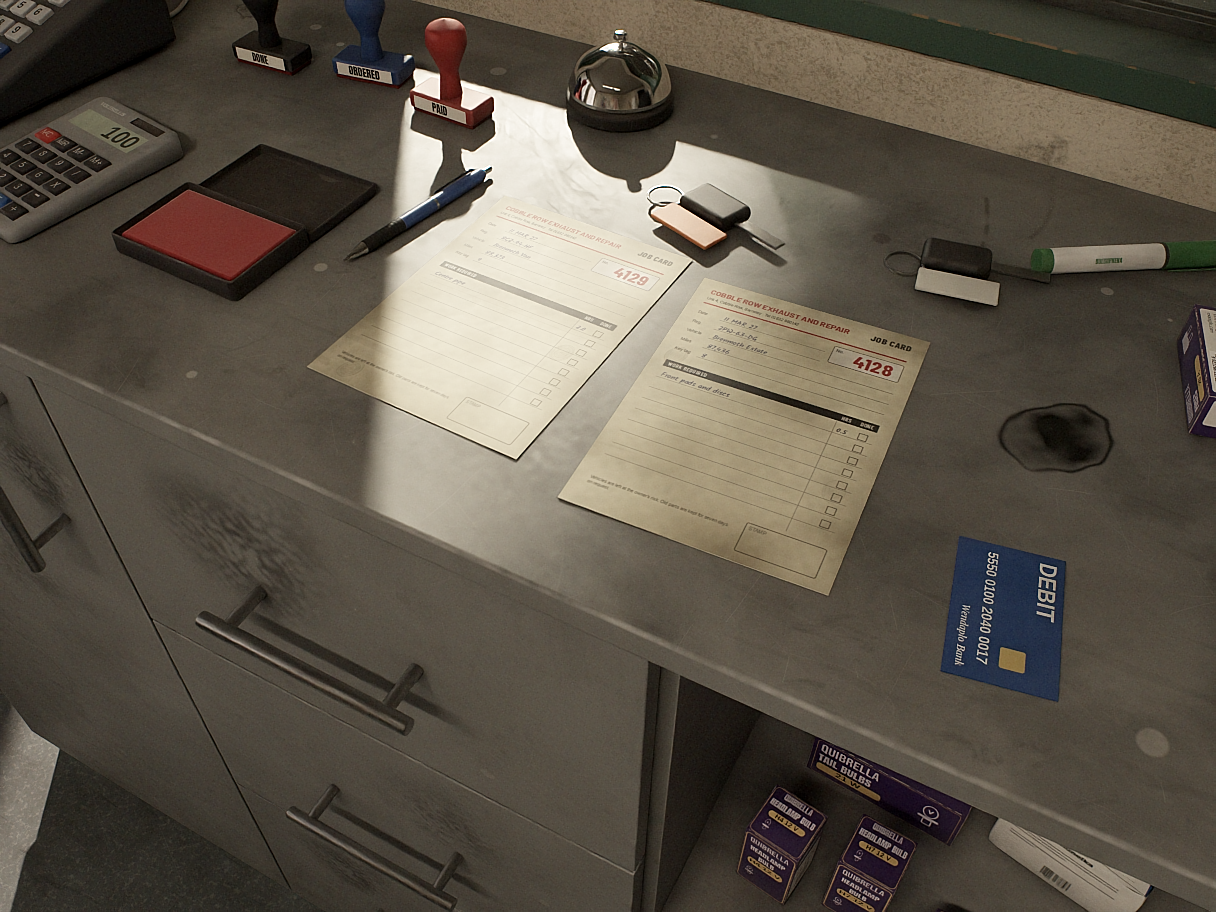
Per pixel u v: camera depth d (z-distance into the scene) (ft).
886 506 1.886
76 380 2.093
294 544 2.184
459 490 1.902
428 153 2.652
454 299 2.261
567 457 1.958
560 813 2.433
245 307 2.242
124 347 2.154
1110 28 2.594
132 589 2.843
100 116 2.651
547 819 2.493
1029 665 1.663
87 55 2.821
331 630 2.378
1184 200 2.593
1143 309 2.268
